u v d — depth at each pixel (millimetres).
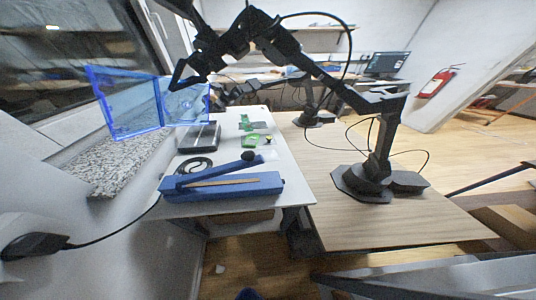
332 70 2066
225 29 1603
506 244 757
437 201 477
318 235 401
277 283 767
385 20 1891
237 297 540
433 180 1341
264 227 808
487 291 203
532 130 2093
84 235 290
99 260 311
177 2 193
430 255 859
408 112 2235
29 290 214
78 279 272
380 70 2202
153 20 879
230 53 266
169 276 538
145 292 422
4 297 193
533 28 1228
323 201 484
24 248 171
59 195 259
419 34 1993
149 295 435
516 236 743
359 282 383
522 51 1281
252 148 653
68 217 268
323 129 916
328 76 279
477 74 1545
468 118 2475
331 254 775
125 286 363
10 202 206
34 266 191
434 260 758
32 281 218
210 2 1616
